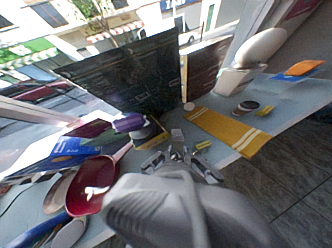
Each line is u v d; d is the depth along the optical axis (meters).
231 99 0.472
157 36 0.197
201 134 0.369
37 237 0.207
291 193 0.463
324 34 0.504
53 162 0.310
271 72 0.788
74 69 0.177
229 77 0.402
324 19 0.478
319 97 0.350
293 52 0.626
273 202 0.457
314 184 0.465
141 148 0.295
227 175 0.581
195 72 0.343
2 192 0.405
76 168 0.410
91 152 0.398
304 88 0.400
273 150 0.613
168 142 0.382
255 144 0.286
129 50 0.194
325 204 0.415
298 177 0.496
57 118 0.385
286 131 0.677
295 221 0.404
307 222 0.395
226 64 0.759
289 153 0.580
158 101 0.404
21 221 0.308
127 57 0.203
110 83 0.234
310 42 0.552
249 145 0.289
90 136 0.354
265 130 0.314
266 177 0.528
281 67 0.720
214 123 0.387
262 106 0.389
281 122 0.320
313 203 0.425
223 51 0.315
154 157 0.149
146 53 0.215
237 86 0.407
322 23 0.488
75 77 0.189
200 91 0.494
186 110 0.501
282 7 0.395
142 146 0.282
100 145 0.435
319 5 0.465
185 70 0.322
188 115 0.462
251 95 0.455
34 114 0.323
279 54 0.682
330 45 0.511
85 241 0.232
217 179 0.098
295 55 0.628
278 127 0.310
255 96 0.443
